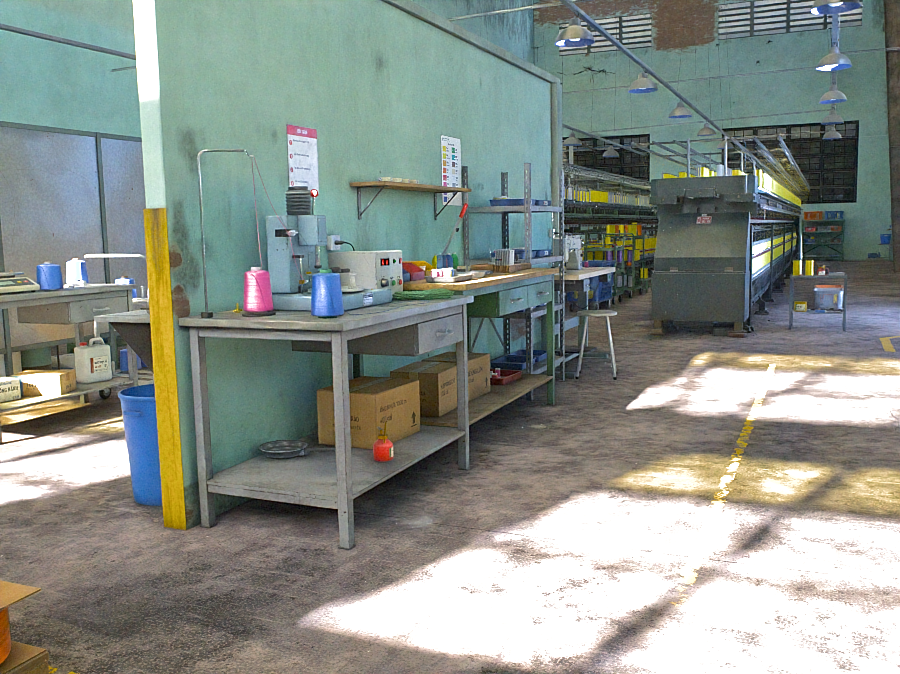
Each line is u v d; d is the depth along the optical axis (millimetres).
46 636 2373
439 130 5168
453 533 3122
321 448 3456
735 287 8295
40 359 6644
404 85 4730
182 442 3182
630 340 8273
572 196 12856
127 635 2372
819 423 4691
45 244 6505
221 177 3337
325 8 3975
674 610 2454
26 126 6301
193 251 3204
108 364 5494
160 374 3164
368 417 3599
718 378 6132
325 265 4049
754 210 8603
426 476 3854
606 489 3603
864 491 3490
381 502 3498
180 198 3130
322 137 3988
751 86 24545
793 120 24206
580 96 26592
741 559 2815
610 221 14646
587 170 12179
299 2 3781
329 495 2999
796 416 4873
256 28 3506
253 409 3573
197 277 3229
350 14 4181
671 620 2392
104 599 2612
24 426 5058
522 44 26024
